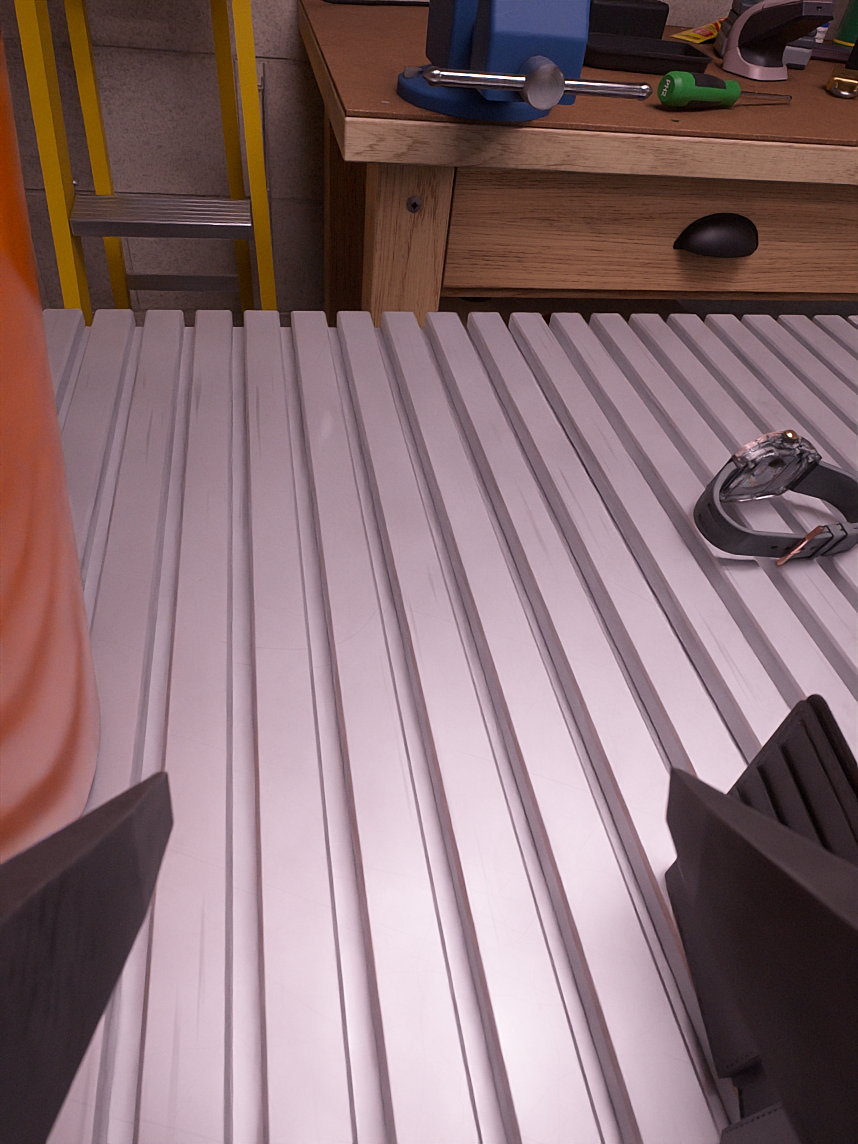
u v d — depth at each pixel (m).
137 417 0.390
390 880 0.228
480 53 0.547
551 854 0.239
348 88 0.679
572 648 0.303
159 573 0.321
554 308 1.101
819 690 0.299
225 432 0.388
